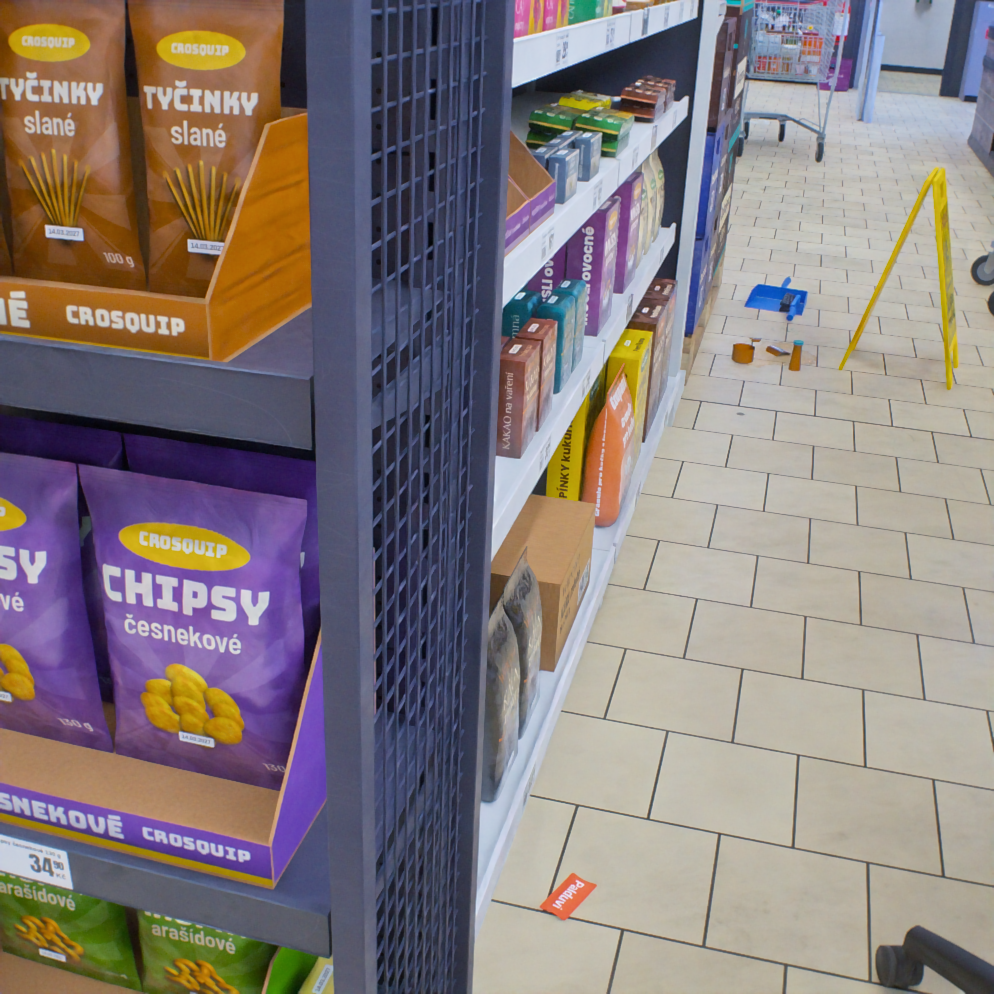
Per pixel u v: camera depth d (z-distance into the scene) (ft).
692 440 9.765
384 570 2.462
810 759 5.945
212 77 2.391
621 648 6.828
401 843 3.148
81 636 3.027
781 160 23.503
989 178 22.864
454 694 3.255
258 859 2.756
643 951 4.751
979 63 35.571
